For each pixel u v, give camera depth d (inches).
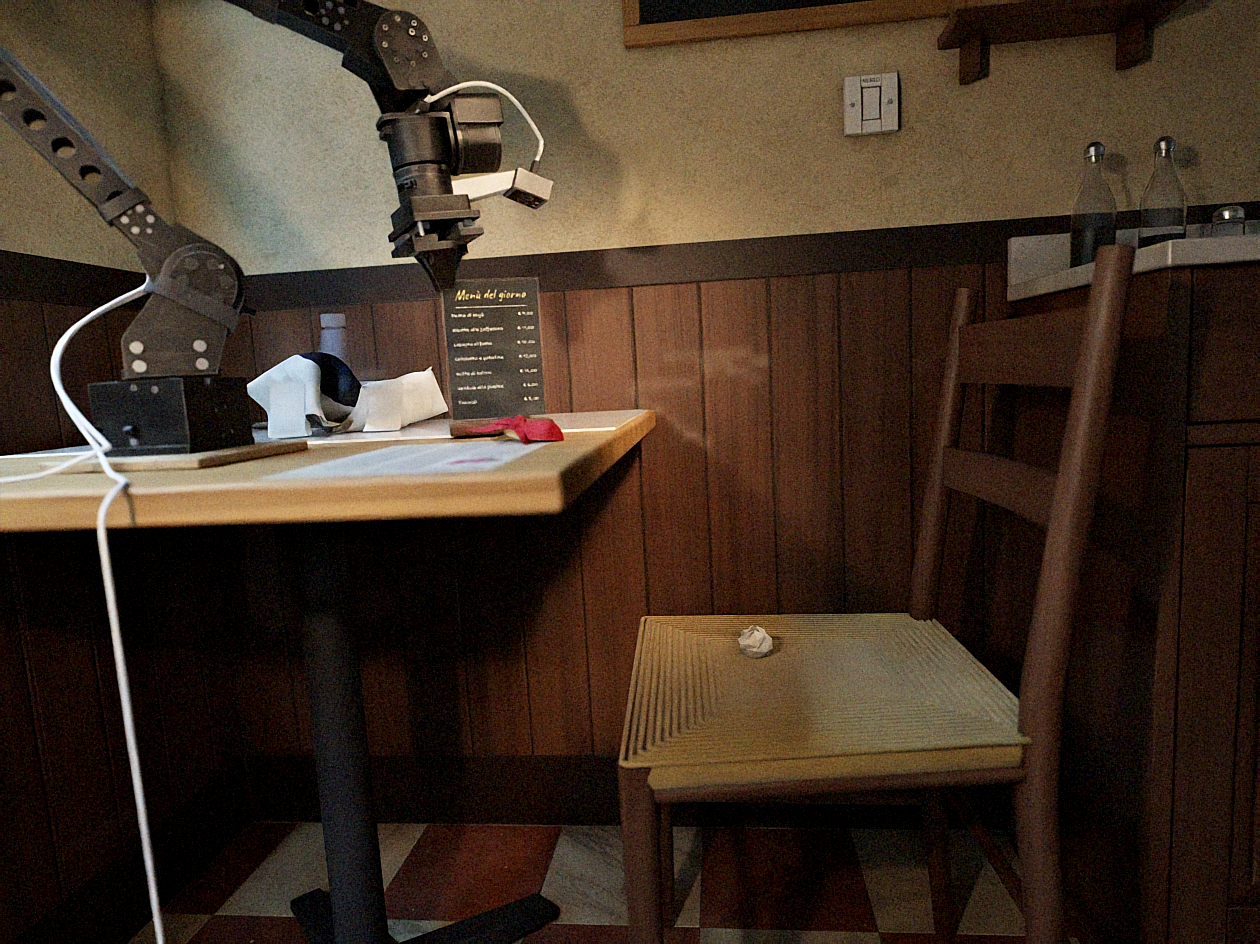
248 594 56.09
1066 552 26.50
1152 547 33.31
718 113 48.23
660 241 49.64
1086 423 25.95
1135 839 35.71
